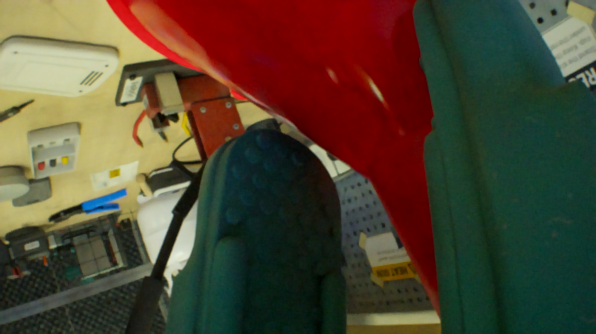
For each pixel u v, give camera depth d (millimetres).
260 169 74
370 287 939
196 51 85
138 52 418
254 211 69
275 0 62
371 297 945
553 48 487
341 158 73
